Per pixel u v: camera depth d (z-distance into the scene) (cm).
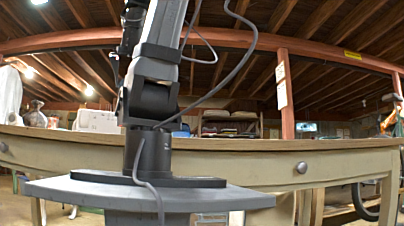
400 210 181.3
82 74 362.9
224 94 476.7
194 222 248.2
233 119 461.7
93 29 207.6
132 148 26.5
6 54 216.5
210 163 54.1
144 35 30.5
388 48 210.4
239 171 54.3
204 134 423.1
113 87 438.4
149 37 28.7
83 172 23.7
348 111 612.6
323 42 251.3
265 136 567.6
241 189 25.7
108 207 16.1
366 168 57.7
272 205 19.8
